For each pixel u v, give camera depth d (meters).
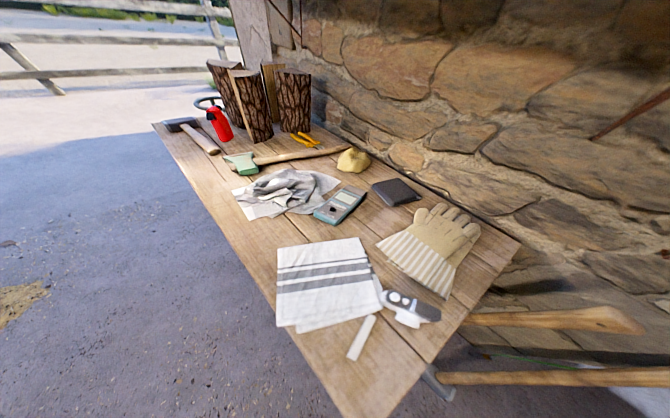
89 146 1.674
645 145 0.283
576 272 0.429
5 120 1.828
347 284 0.347
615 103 0.283
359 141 0.735
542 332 0.580
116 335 0.807
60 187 1.328
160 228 1.180
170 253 1.076
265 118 0.617
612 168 0.313
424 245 0.403
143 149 1.718
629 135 0.290
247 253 0.374
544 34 0.300
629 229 0.347
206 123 0.723
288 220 0.441
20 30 4.409
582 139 0.324
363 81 0.567
